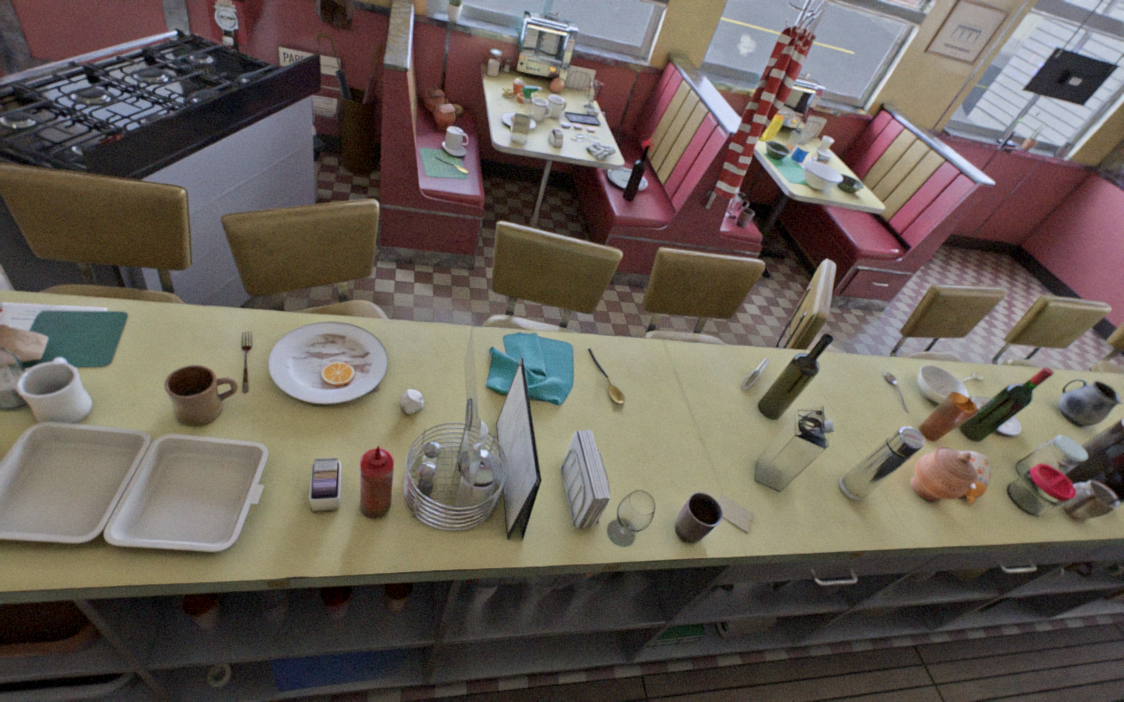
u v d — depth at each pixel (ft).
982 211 16.422
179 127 5.923
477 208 9.684
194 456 3.610
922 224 11.996
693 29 11.535
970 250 17.400
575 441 4.010
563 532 3.904
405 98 8.183
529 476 3.442
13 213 4.992
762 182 14.517
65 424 3.435
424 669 5.344
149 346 4.114
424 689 5.716
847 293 12.639
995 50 12.867
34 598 2.983
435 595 4.789
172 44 7.633
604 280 6.433
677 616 5.083
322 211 5.485
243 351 4.290
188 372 3.741
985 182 10.976
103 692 4.312
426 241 10.011
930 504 4.980
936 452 4.869
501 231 6.088
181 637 4.212
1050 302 8.328
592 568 3.856
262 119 7.082
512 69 11.564
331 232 5.631
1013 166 15.388
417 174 9.065
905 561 4.931
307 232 5.485
